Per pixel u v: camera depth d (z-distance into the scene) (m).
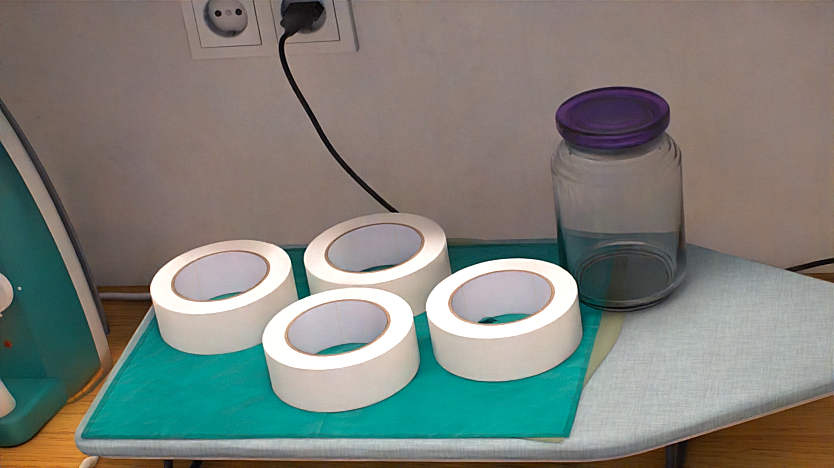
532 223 1.813
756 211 1.759
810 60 1.678
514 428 1.471
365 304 1.585
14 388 1.746
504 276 1.594
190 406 1.563
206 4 1.766
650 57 1.709
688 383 1.491
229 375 1.593
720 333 1.543
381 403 1.526
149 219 1.900
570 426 1.463
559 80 1.738
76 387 1.767
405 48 1.755
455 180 1.809
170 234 1.903
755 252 1.778
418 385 1.541
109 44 1.817
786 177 1.736
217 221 1.885
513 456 1.462
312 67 1.784
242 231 1.884
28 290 1.716
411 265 1.623
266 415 1.535
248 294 1.622
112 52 1.820
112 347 1.843
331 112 1.802
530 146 1.776
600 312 1.593
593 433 1.454
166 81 1.823
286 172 1.843
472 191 1.810
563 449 1.450
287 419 1.526
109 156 1.875
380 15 1.745
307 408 1.530
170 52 1.807
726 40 1.686
